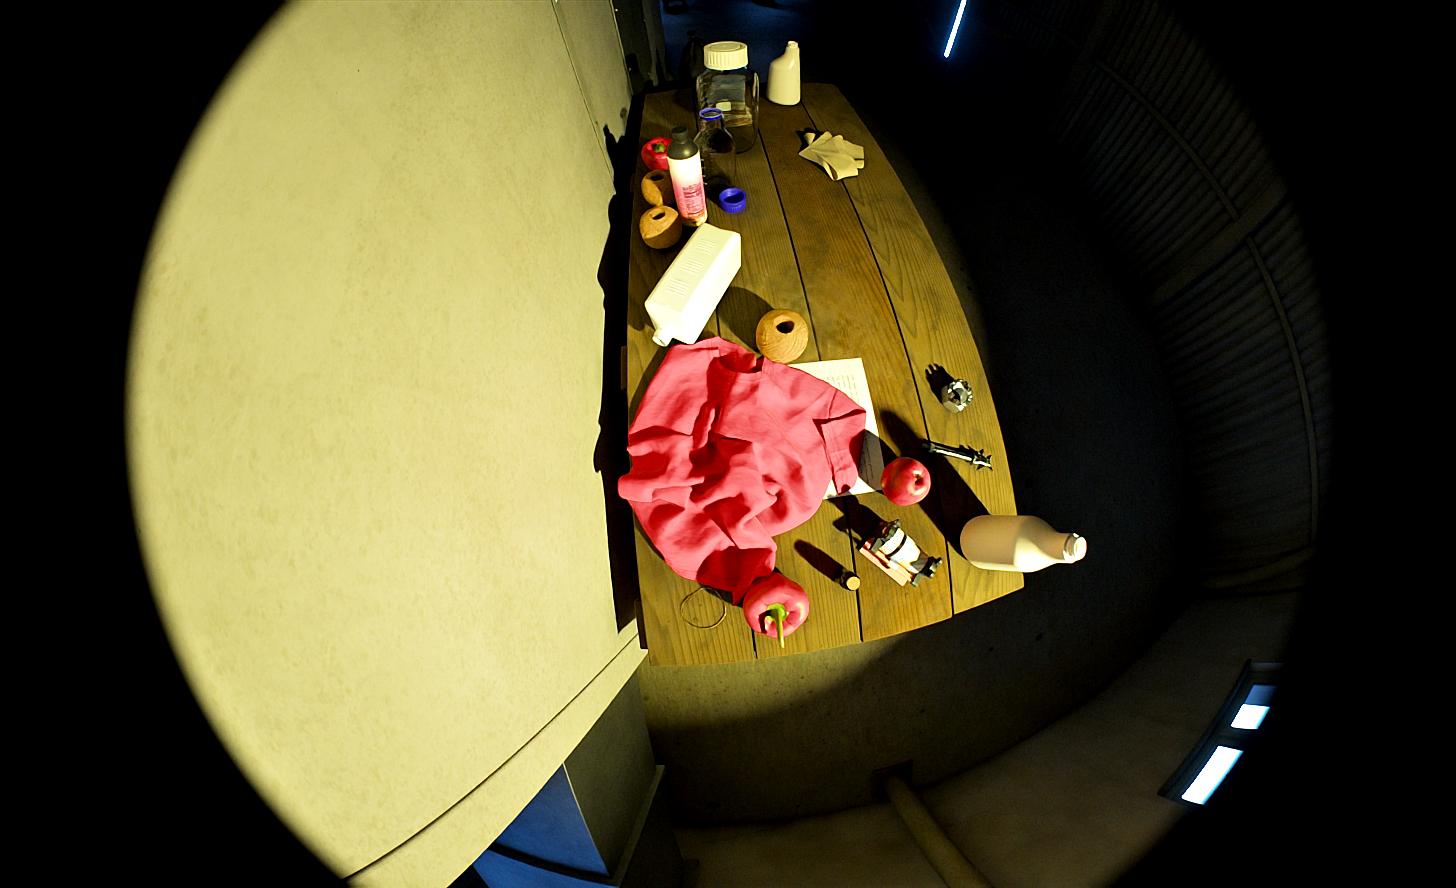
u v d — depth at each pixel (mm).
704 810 797
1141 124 746
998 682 892
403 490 170
